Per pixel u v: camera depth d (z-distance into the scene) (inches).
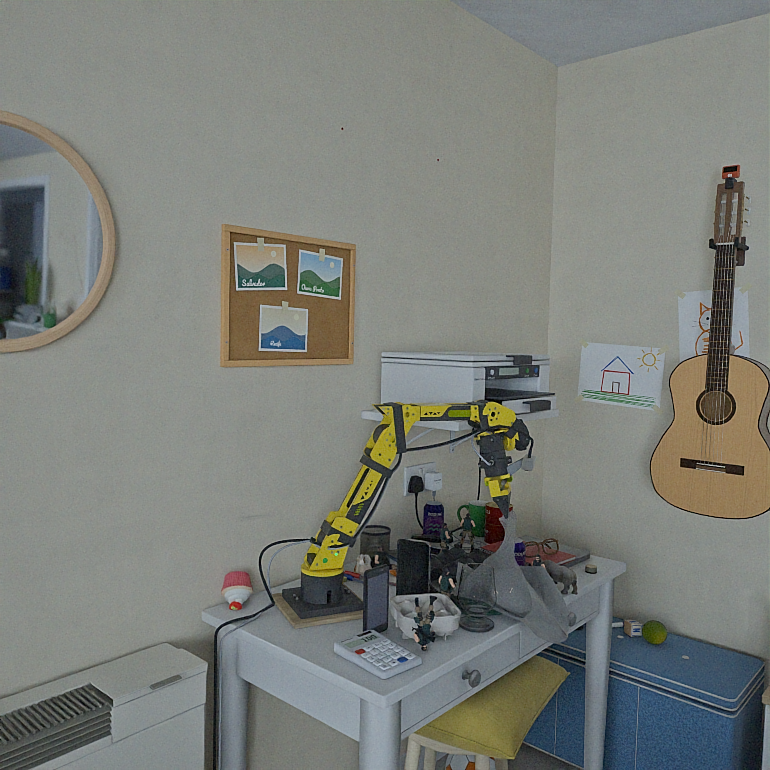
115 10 52.77
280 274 65.43
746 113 85.84
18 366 49.04
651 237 93.84
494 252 92.45
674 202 91.75
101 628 54.68
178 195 57.55
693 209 90.21
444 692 54.59
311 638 55.60
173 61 56.55
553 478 104.34
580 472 101.48
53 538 51.52
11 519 49.26
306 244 67.65
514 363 71.83
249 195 62.81
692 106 89.94
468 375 68.46
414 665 51.05
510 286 95.82
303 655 52.64
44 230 49.05
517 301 97.37
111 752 48.79
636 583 96.51
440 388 70.74
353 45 71.31
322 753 73.70
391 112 76.10
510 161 94.09
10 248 47.52
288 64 65.26
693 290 90.50
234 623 58.11
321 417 70.89
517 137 95.04
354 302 72.70
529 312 99.93
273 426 66.33
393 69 75.95
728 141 87.26
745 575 87.38
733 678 78.78
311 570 60.49
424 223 81.34
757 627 86.65
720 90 87.70
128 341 55.02
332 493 72.65
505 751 56.42
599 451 99.49
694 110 89.79
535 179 99.12
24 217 47.99
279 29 64.26
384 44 74.69
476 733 57.94
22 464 49.61
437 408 62.58
